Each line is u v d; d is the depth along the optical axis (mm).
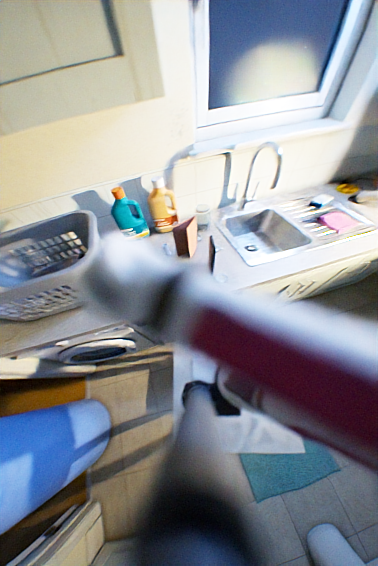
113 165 650
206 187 831
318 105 718
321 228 770
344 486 791
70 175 638
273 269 660
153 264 87
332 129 702
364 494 757
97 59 267
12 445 557
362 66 572
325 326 55
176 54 441
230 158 736
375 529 664
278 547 693
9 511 457
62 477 680
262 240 994
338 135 756
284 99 672
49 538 641
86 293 94
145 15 234
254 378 57
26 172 589
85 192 702
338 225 757
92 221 562
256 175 842
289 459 892
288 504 786
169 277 77
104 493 900
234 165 769
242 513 51
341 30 515
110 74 283
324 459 868
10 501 465
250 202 889
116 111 518
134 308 87
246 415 475
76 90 289
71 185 670
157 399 1168
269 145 583
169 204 860
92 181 679
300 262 664
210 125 701
